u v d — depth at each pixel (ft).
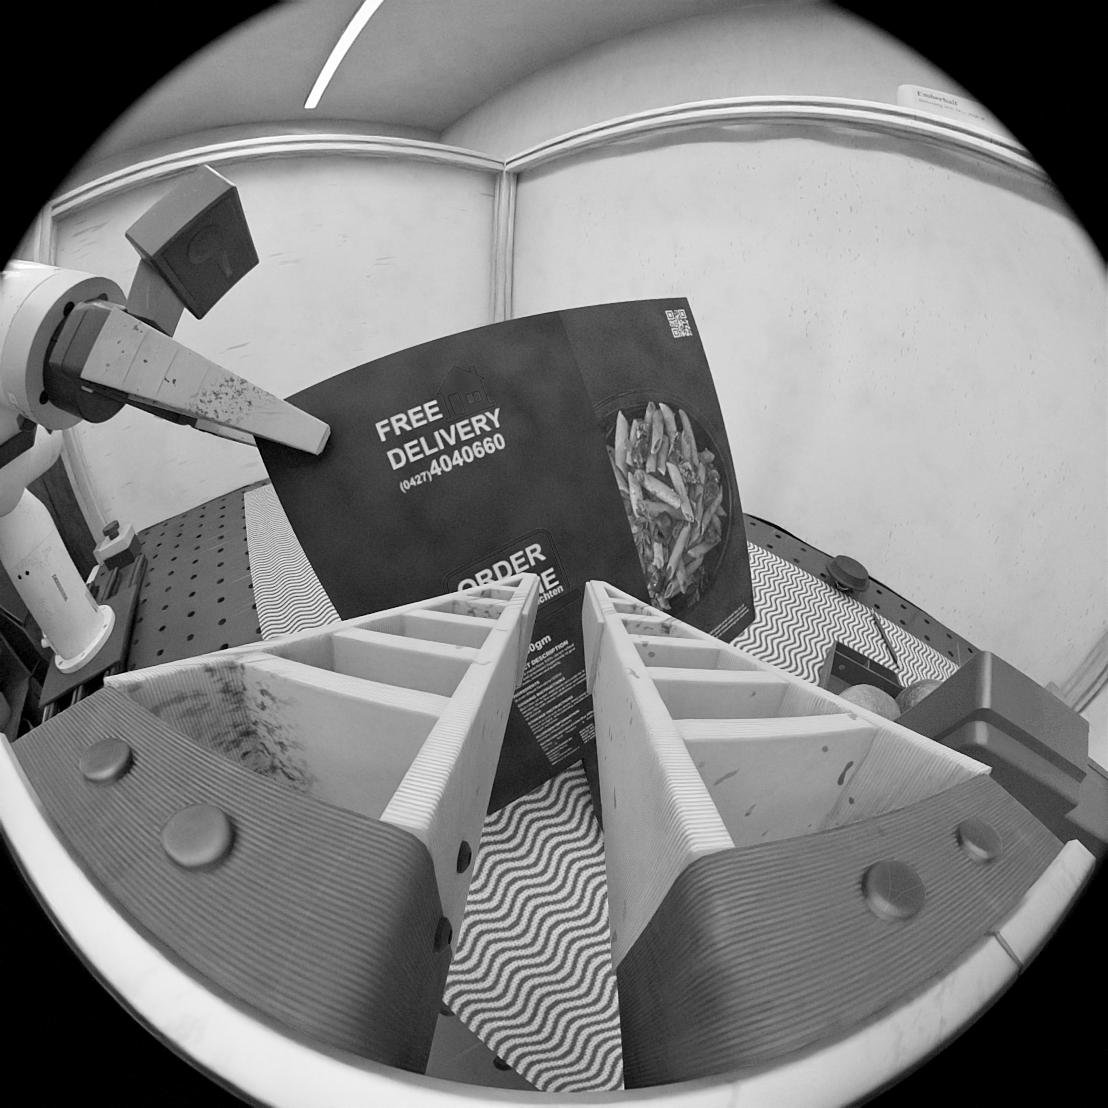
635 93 2.295
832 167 0.814
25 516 0.389
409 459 0.407
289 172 1.157
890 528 1.464
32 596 0.443
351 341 2.222
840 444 1.526
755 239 1.339
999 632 1.028
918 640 1.216
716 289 1.651
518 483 0.474
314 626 1.167
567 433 0.491
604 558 0.556
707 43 1.239
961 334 0.819
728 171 1.191
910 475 1.294
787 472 1.837
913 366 1.076
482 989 0.405
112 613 0.876
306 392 0.335
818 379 1.494
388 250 1.984
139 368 0.174
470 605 0.209
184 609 1.129
